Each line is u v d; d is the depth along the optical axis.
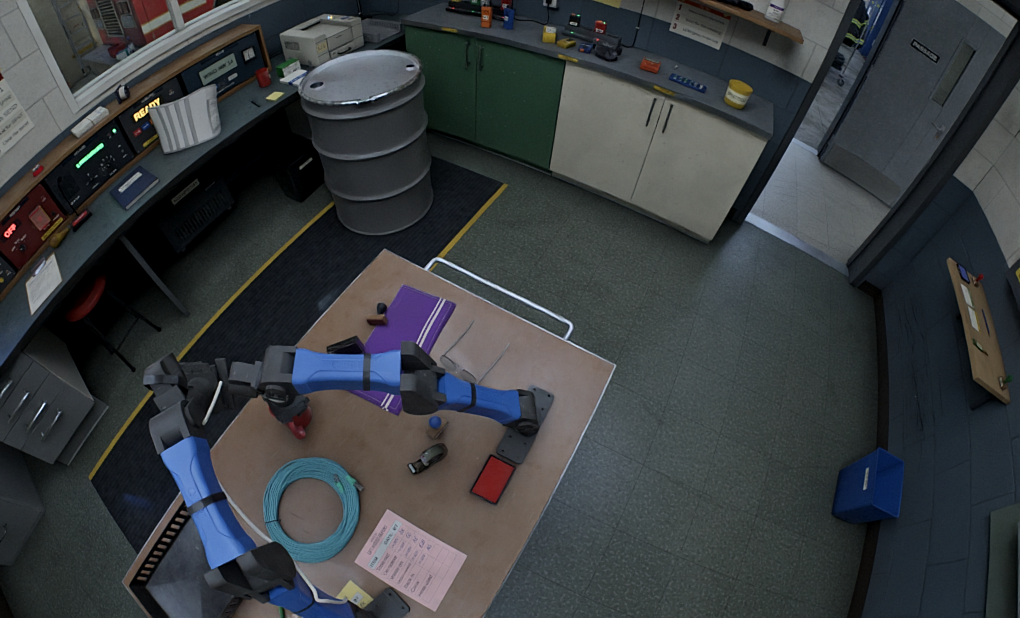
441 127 2.754
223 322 1.870
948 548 0.865
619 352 1.960
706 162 1.994
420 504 0.852
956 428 1.137
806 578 1.321
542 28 2.137
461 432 0.960
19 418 0.919
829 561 1.356
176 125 1.432
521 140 2.516
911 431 1.452
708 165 2.000
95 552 1.059
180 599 0.611
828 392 1.883
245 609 0.644
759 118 1.740
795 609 1.241
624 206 2.575
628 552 1.428
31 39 0.762
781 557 1.391
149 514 1.252
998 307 1.081
